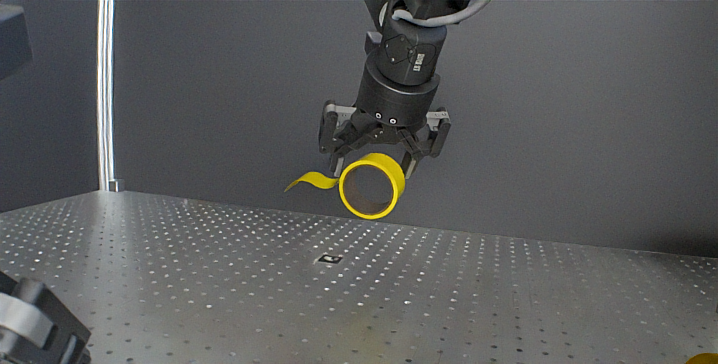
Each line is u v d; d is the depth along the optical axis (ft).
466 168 2.696
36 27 2.688
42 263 1.856
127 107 3.344
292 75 2.910
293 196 3.053
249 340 1.395
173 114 3.226
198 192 3.272
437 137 1.681
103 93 3.275
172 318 1.493
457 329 1.532
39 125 2.833
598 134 2.443
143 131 3.333
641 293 1.850
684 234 2.380
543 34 2.437
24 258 1.891
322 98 2.879
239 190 3.166
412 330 1.518
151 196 3.326
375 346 1.404
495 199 2.677
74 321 0.506
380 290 1.847
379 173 2.856
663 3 2.208
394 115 1.452
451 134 2.688
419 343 1.432
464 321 1.593
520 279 2.012
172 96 3.203
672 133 2.316
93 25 3.167
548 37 2.432
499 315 1.645
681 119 2.288
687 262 2.274
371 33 1.663
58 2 2.822
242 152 3.109
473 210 2.726
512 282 1.974
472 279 2.000
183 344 1.334
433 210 2.797
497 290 1.893
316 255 2.235
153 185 3.387
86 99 3.214
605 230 2.517
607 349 1.384
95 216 2.685
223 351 1.317
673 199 2.371
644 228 2.446
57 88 2.940
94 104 3.298
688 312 1.643
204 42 3.055
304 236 2.538
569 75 2.435
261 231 2.589
